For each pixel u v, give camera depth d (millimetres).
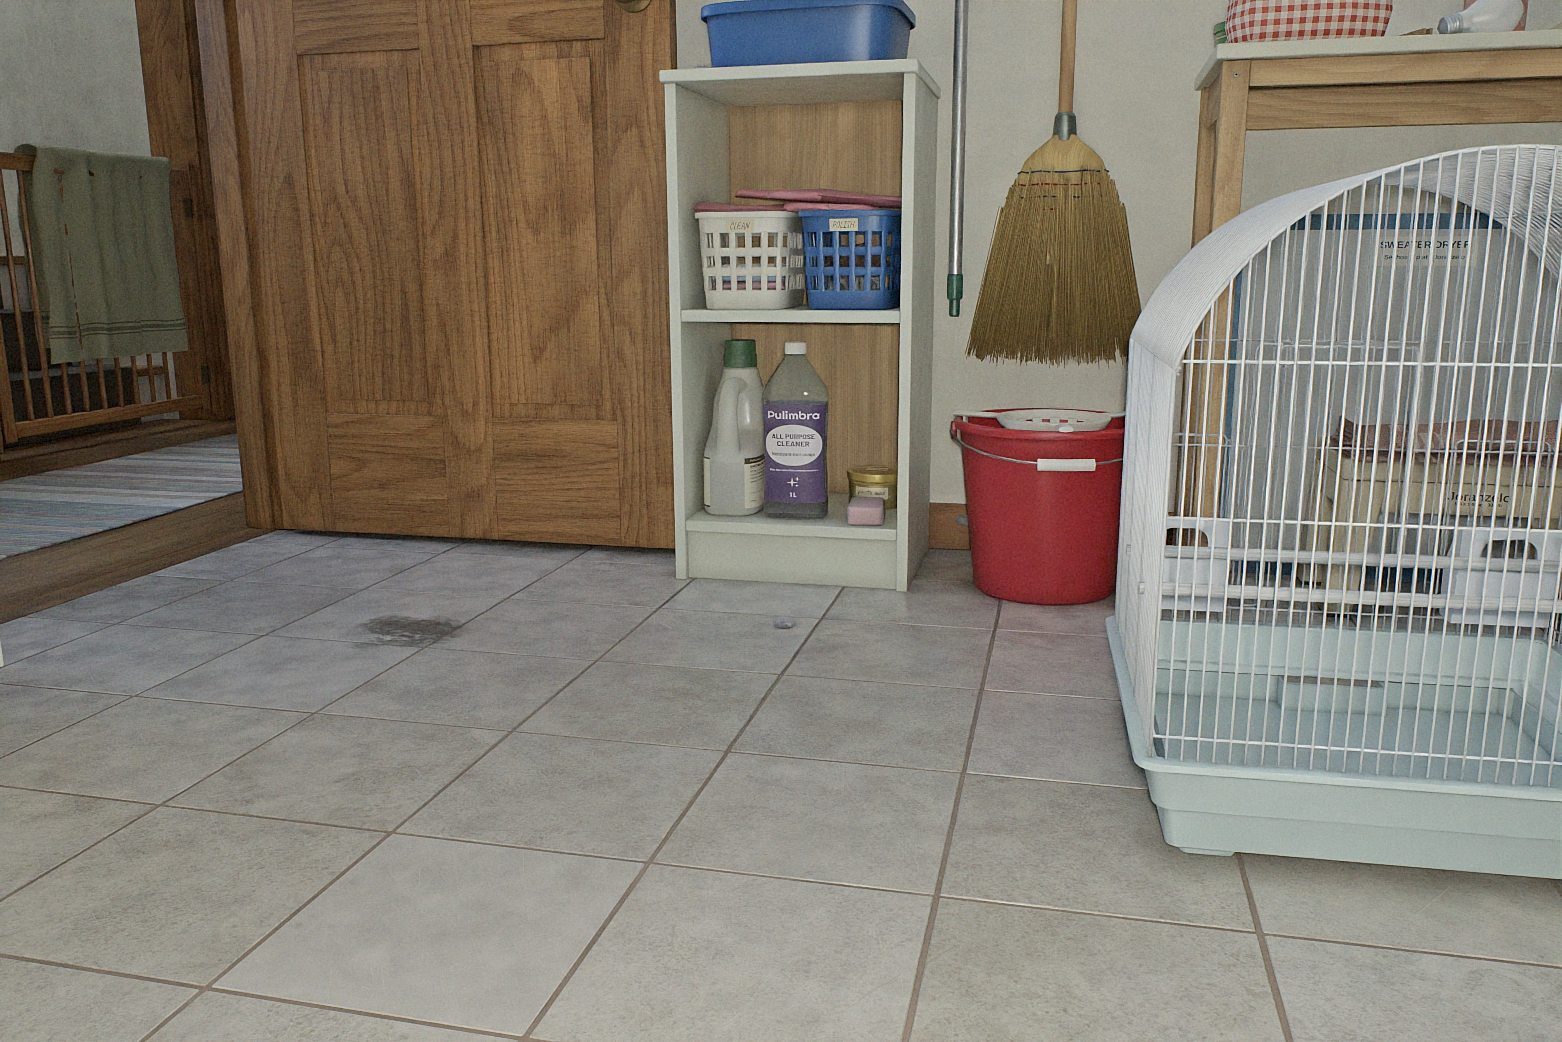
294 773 1242
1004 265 2000
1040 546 1801
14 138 4057
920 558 2072
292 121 2163
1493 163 993
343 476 2288
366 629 1732
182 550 2221
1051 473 1762
